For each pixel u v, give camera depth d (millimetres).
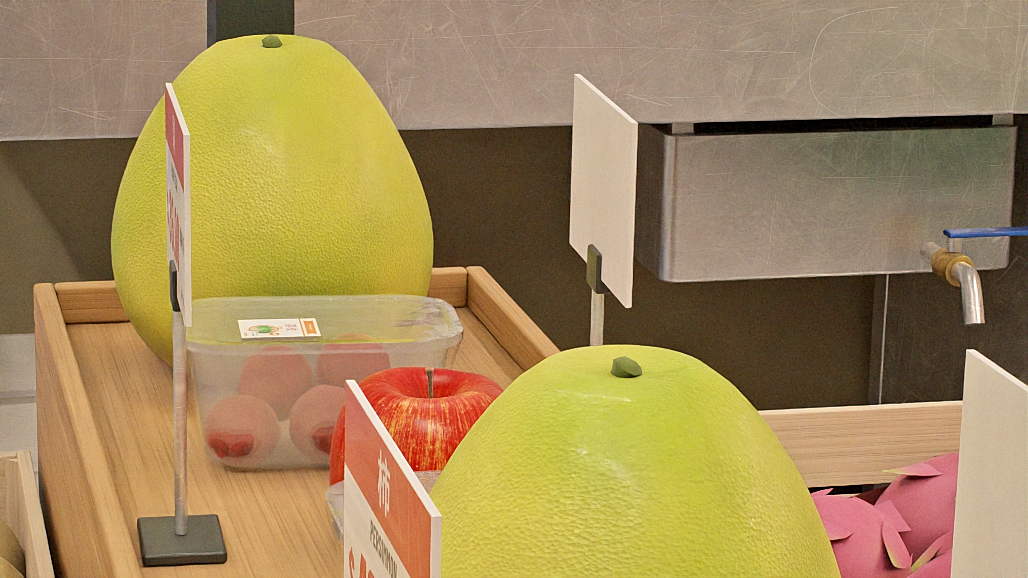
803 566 739
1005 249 2885
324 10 2451
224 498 1079
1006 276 3089
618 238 999
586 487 720
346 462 656
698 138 2765
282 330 1099
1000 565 677
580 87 1057
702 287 3486
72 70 2409
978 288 2749
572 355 761
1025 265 3038
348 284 1181
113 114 2429
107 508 1005
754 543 727
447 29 2484
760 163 2789
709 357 3514
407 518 584
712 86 2562
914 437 1448
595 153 1033
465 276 1365
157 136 1199
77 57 2407
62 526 1187
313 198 1173
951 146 2837
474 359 1280
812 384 3561
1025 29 2626
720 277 2812
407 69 2484
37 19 2390
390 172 1204
